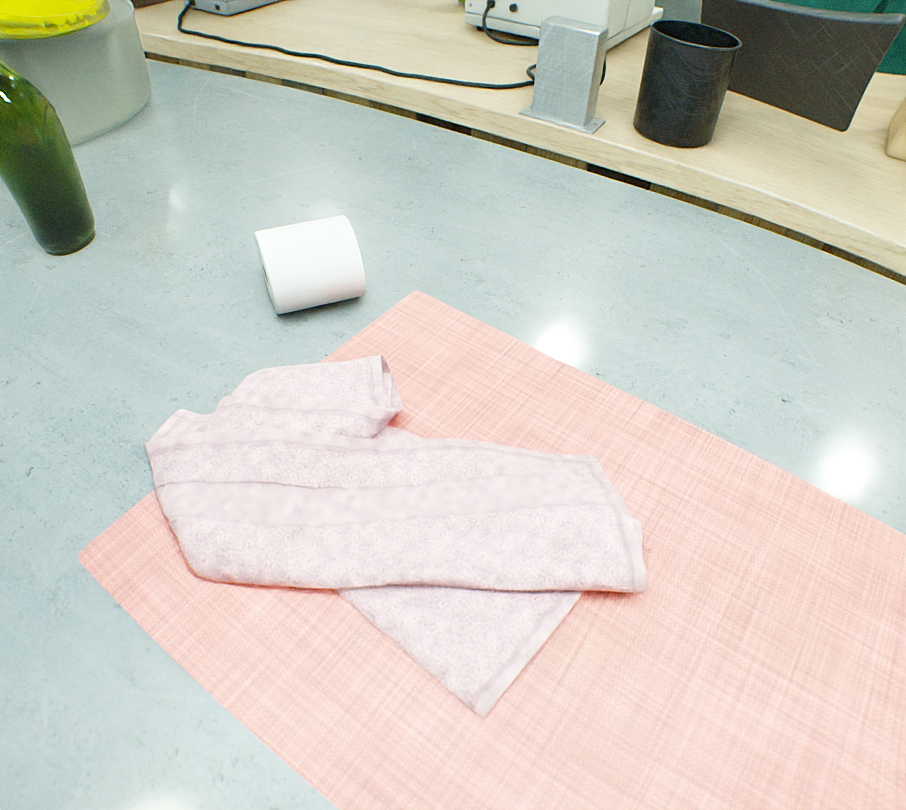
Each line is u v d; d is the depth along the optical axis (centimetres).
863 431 48.4
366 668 34.3
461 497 39.5
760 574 39.3
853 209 70.4
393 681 33.9
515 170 74.7
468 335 53.7
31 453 43.0
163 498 39.0
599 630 36.3
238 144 76.6
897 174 79.0
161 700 32.4
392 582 35.9
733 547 40.6
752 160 76.7
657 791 30.5
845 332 56.9
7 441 43.6
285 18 110.9
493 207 68.6
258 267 59.0
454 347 52.5
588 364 52.1
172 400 47.1
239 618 35.8
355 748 31.4
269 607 36.3
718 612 37.4
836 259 65.6
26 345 50.6
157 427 45.3
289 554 36.7
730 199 74.1
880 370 53.6
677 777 31.0
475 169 74.3
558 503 39.1
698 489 43.6
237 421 40.3
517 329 54.7
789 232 76.1
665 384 50.9
